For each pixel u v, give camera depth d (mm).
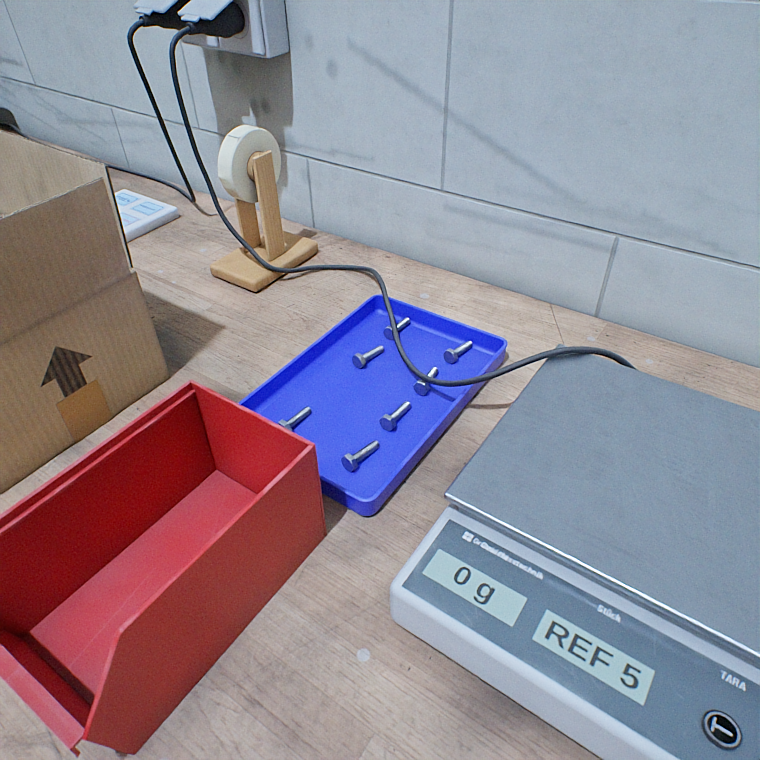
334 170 958
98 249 603
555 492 496
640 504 485
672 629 430
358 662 480
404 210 921
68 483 476
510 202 811
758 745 376
